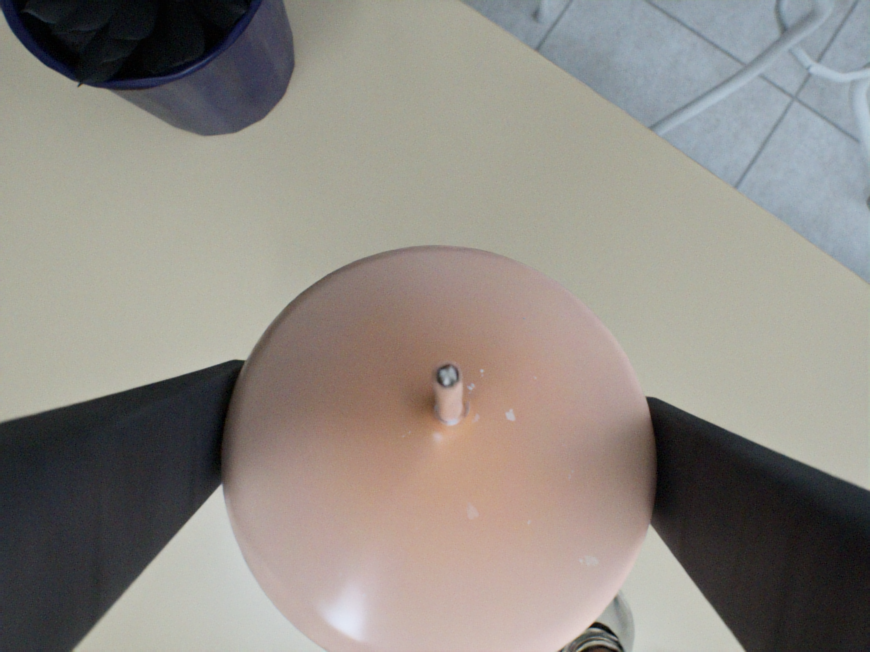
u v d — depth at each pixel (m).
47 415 0.063
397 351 0.090
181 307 0.274
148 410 0.071
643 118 1.044
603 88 1.048
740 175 1.037
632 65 1.050
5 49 0.283
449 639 0.079
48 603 0.052
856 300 0.273
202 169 0.278
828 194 1.034
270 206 0.277
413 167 0.278
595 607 0.084
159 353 0.273
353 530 0.081
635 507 0.089
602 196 0.277
